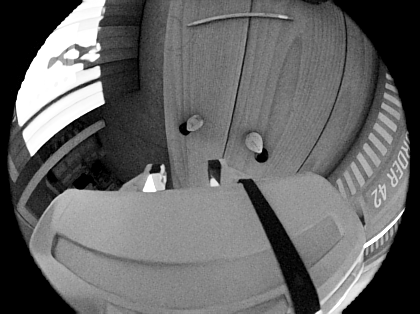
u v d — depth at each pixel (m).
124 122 1.776
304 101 0.138
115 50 0.644
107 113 1.905
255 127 0.203
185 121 0.260
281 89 0.146
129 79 1.015
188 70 0.187
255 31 0.104
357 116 0.090
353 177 0.102
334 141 0.140
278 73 0.133
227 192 0.058
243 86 0.170
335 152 0.147
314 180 0.062
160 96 1.183
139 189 0.073
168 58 0.182
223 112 0.212
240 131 0.220
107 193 0.053
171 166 0.385
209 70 0.174
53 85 0.252
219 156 0.277
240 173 0.087
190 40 0.147
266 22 0.086
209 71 0.175
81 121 3.370
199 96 0.212
